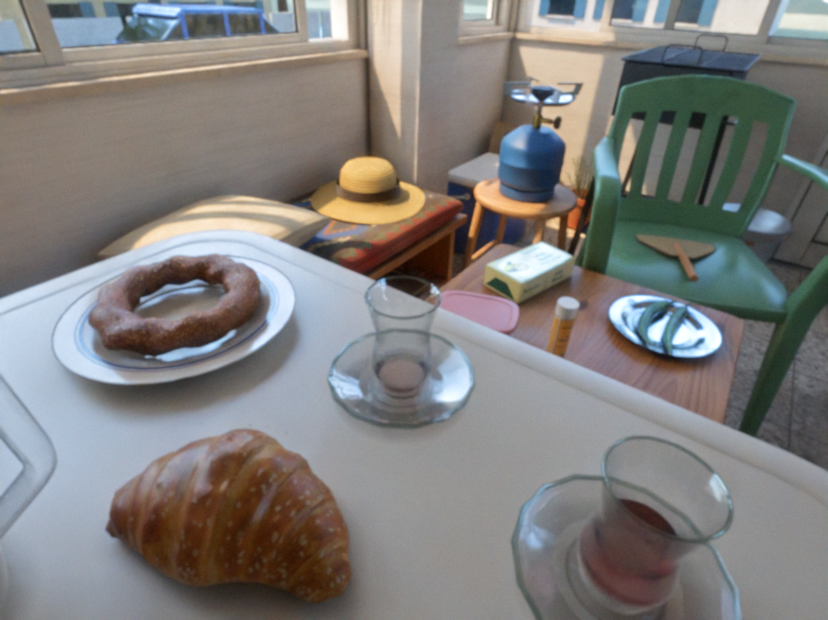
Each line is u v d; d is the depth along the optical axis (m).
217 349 0.392
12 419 0.340
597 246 1.077
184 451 0.261
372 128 1.678
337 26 1.514
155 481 0.249
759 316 1.081
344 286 0.499
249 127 1.304
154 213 1.171
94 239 1.079
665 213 1.406
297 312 0.459
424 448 0.329
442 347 0.421
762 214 2.006
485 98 2.307
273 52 1.314
